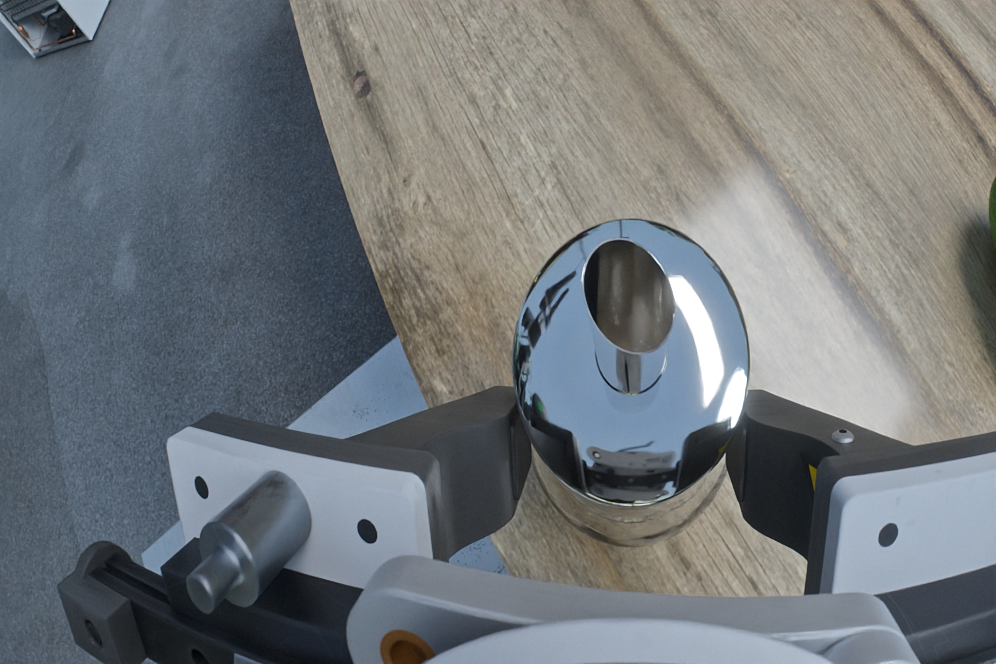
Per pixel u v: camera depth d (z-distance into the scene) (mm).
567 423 103
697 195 245
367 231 229
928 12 300
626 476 100
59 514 663
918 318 229
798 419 110
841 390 216
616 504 100
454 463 98
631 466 101
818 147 258
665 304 95
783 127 261
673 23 281
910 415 213
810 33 285
